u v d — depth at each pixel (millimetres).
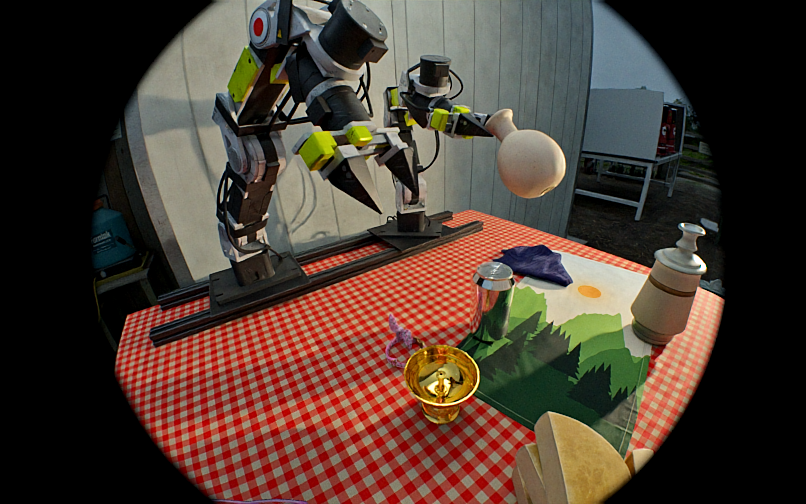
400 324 512
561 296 559
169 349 461
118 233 1427
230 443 312
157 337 459
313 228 1005
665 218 3106
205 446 304
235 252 538
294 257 721
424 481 275
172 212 725
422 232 794
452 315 527
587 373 384
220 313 503
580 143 2008
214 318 514
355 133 274
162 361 433
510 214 1735
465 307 547
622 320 478
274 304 579
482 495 258
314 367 428
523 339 459
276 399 375
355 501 258
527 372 398
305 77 282
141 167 639
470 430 326
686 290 357
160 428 315
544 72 1484
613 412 322
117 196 1578
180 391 379
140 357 437
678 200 3804
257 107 380
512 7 1188
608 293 555
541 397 358
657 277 389
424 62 463
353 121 279
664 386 341
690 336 417
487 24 1141
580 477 172
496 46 1215
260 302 559
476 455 298
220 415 348
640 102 2602
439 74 464
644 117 2624
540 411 339
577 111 1838
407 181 344
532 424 324
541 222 2018
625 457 266
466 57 1140
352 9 233
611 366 390
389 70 966
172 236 742
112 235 1395
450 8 1010
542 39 1385
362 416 351
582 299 545
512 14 1203
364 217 1116
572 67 1638
